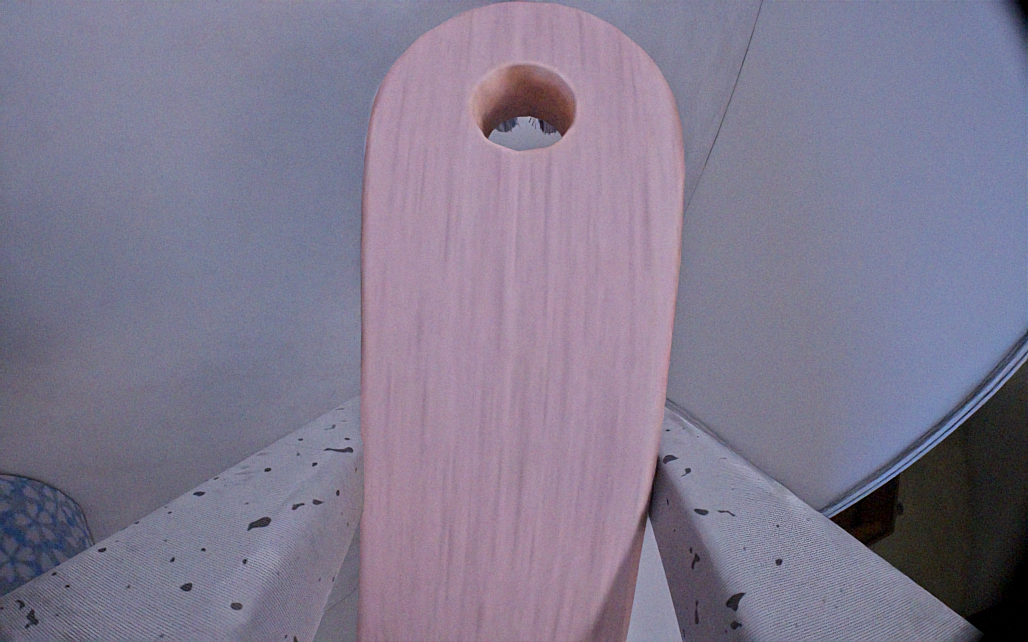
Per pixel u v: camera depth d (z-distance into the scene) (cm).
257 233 12.6
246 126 10.3
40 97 5.5
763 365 59.0
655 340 6.4
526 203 6.9
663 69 27.3
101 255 8.7
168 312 11.3
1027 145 18.1
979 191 25.5
